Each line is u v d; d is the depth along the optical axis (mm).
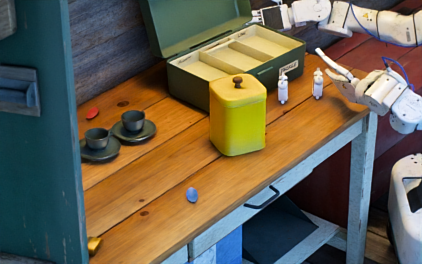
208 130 2952
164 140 2909
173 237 2535
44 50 1613
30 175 1741
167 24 3146
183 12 3182
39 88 1650
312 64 3281
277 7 3385
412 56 3961
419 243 3152
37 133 1694
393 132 3780
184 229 2561
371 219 3873
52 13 1577
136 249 2496
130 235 2543
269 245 3400
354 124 3154
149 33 3086
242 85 2822
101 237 2537
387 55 3970
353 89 2922
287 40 3215
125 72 3216
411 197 3353
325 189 3807
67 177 1720
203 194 2687
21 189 1761
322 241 3422
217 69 3118
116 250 2494
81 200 1748
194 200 2655
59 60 1614
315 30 4002
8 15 1576
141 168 2792
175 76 3069
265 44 3254
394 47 4025
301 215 3512
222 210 2628
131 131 2908
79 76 3067
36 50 1617
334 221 3843
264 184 2744
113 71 3173
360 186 3307
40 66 1629
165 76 3224
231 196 2678
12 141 1717
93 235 2544
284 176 2904
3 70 1642
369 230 3818
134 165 2804
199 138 2917
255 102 2784
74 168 1707
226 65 3085
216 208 2634
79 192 1735
